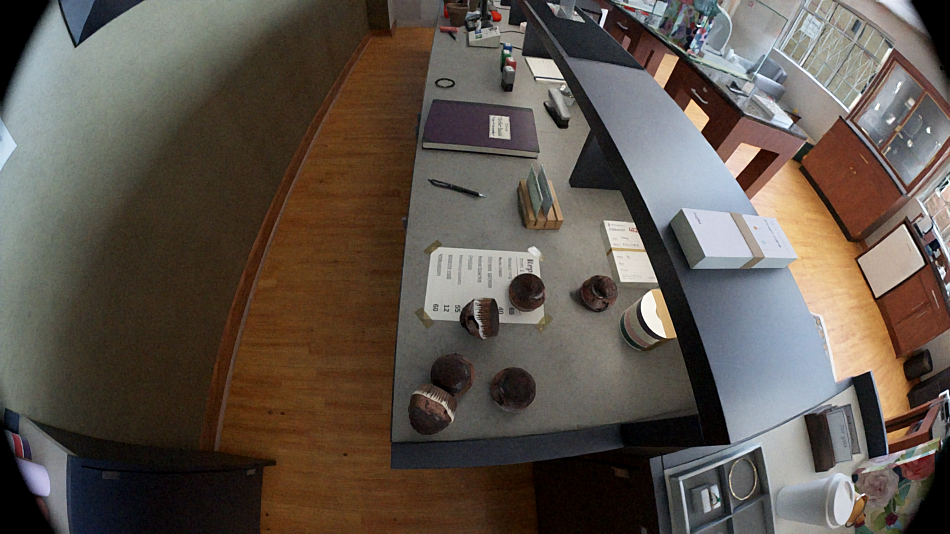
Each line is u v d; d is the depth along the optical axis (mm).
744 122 1070
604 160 615
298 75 1680
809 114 2651
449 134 716
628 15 1766
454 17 1203
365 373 1208
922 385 1058
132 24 465
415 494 981
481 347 467
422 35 3282
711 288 303
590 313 516
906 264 1363
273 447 995
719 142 1201
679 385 455
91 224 494
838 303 1672
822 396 236
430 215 601
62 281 394
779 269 333
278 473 945
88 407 422
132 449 481
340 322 1316
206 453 808
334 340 1268
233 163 1175
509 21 1334
